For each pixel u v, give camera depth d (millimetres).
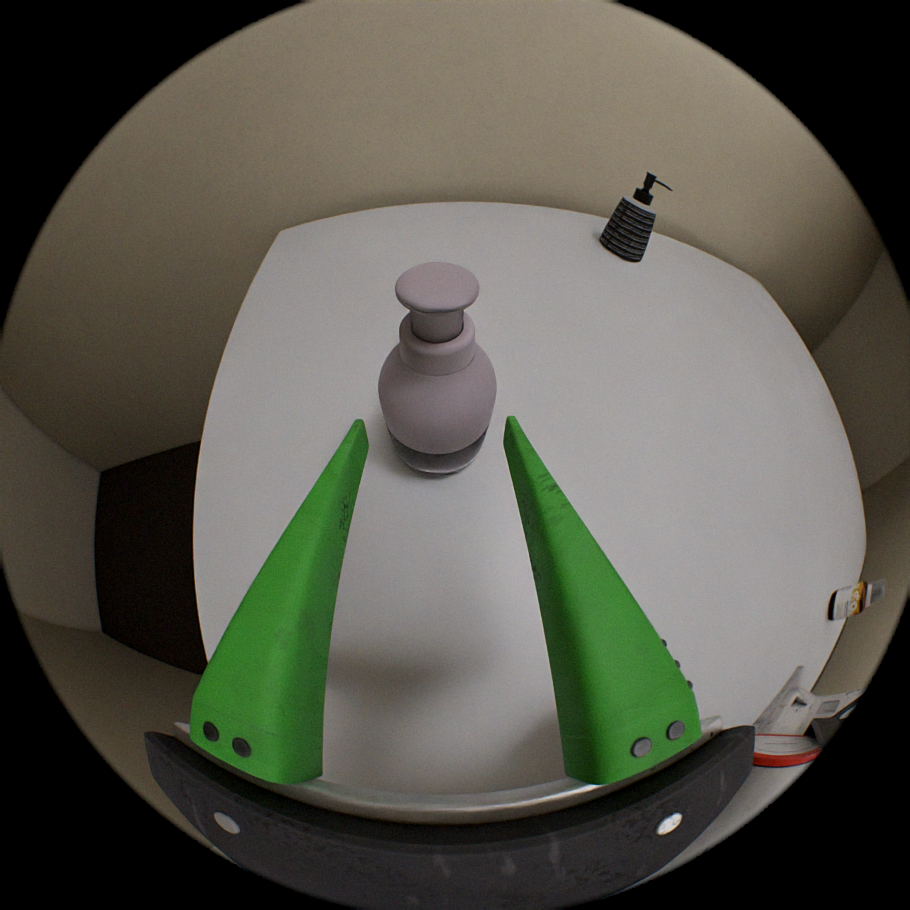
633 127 275
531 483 85
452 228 395
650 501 229
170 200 218
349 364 268
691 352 319
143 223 211
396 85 209
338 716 145
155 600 695
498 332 295
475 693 163
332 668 163
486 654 176
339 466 89
